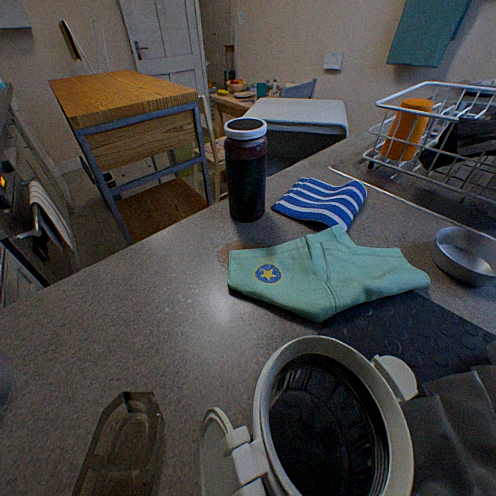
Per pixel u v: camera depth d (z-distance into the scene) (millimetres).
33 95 2323
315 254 321
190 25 2758
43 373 240
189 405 214
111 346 257
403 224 384
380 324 257
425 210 406
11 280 612
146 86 1009
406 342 241
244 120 344
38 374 239
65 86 1107
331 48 1635
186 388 224
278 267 322
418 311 266
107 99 848
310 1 1625
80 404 218
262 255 343
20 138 1515
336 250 334
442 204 416
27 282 706
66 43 2100
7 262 634
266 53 2110
